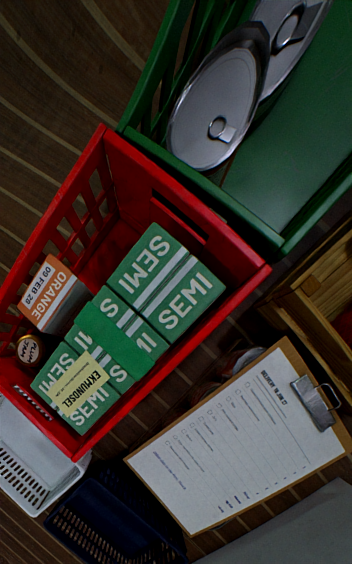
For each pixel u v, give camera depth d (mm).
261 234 225
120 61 301
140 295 291
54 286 325
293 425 325
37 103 350
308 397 300
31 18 319
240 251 220
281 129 270
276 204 298
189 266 259
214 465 394
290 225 284
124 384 343
